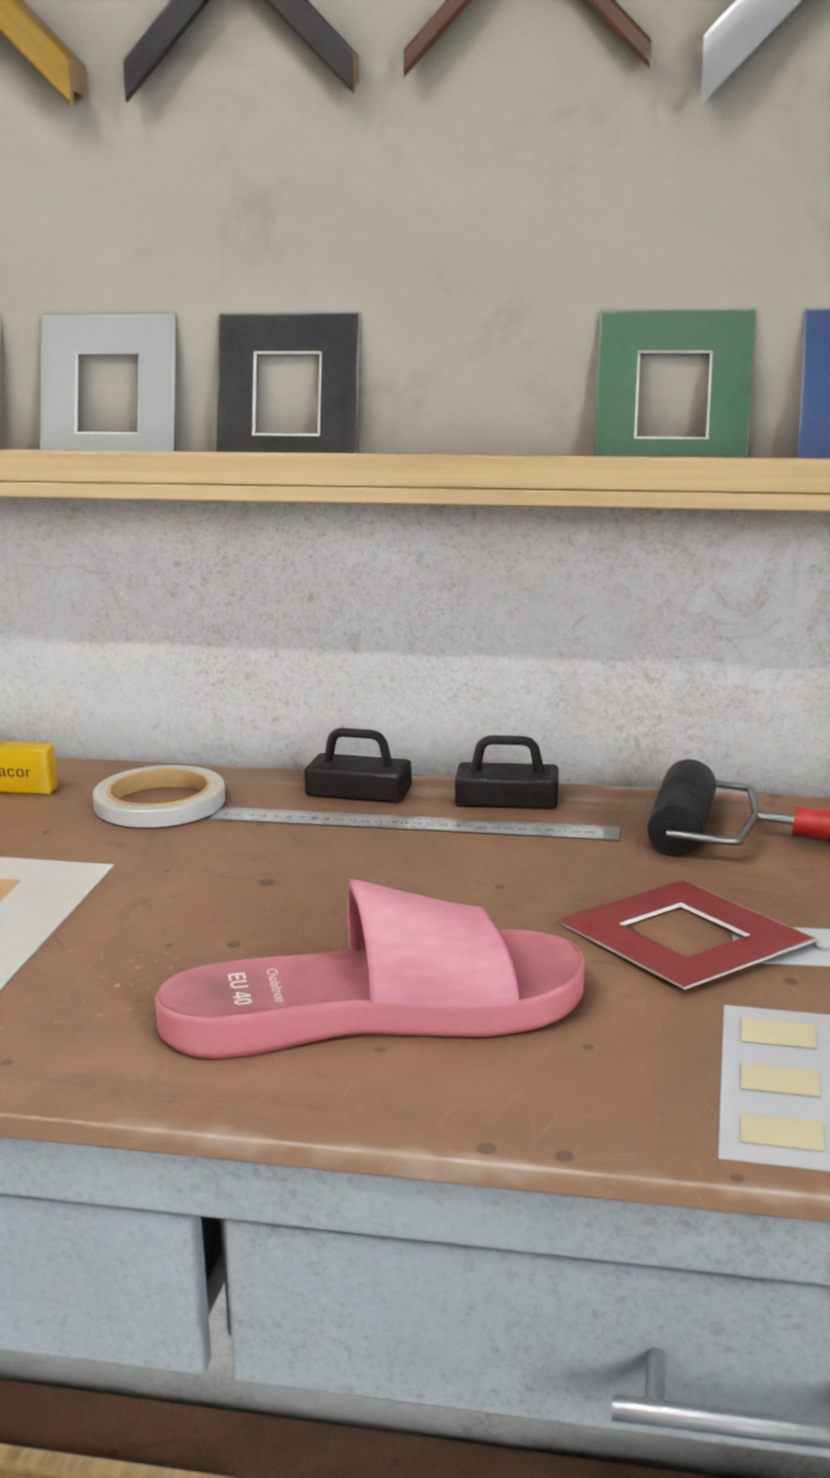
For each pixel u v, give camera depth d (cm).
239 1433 143.5
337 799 115.8
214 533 118.7
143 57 104.4
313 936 93.2
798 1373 71.9
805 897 97.5
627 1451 141.5
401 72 103.6
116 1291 78.4
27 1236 78.3
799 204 101.5
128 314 112.8
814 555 110.3
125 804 111.5
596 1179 69.4
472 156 104.5
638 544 112.6
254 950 91.5
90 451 108.2
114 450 113.9
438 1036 81.2
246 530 118.1
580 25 100.4
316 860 104.5
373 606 118.2
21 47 104.3
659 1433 74.7
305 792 116.5
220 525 118.4
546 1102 75.0
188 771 118.0
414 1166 71.1
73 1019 83.8
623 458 100.9
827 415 103.8
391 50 103.2
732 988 85.9
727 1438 74.0
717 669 114.6
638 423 108.4
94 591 122.4
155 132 108.1
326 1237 74.6
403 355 110.0
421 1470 138.8
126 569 121.2
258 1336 77.6
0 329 114.9
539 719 118.7
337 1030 80.8
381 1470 138.9
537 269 106.2
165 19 103.4
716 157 101.5
